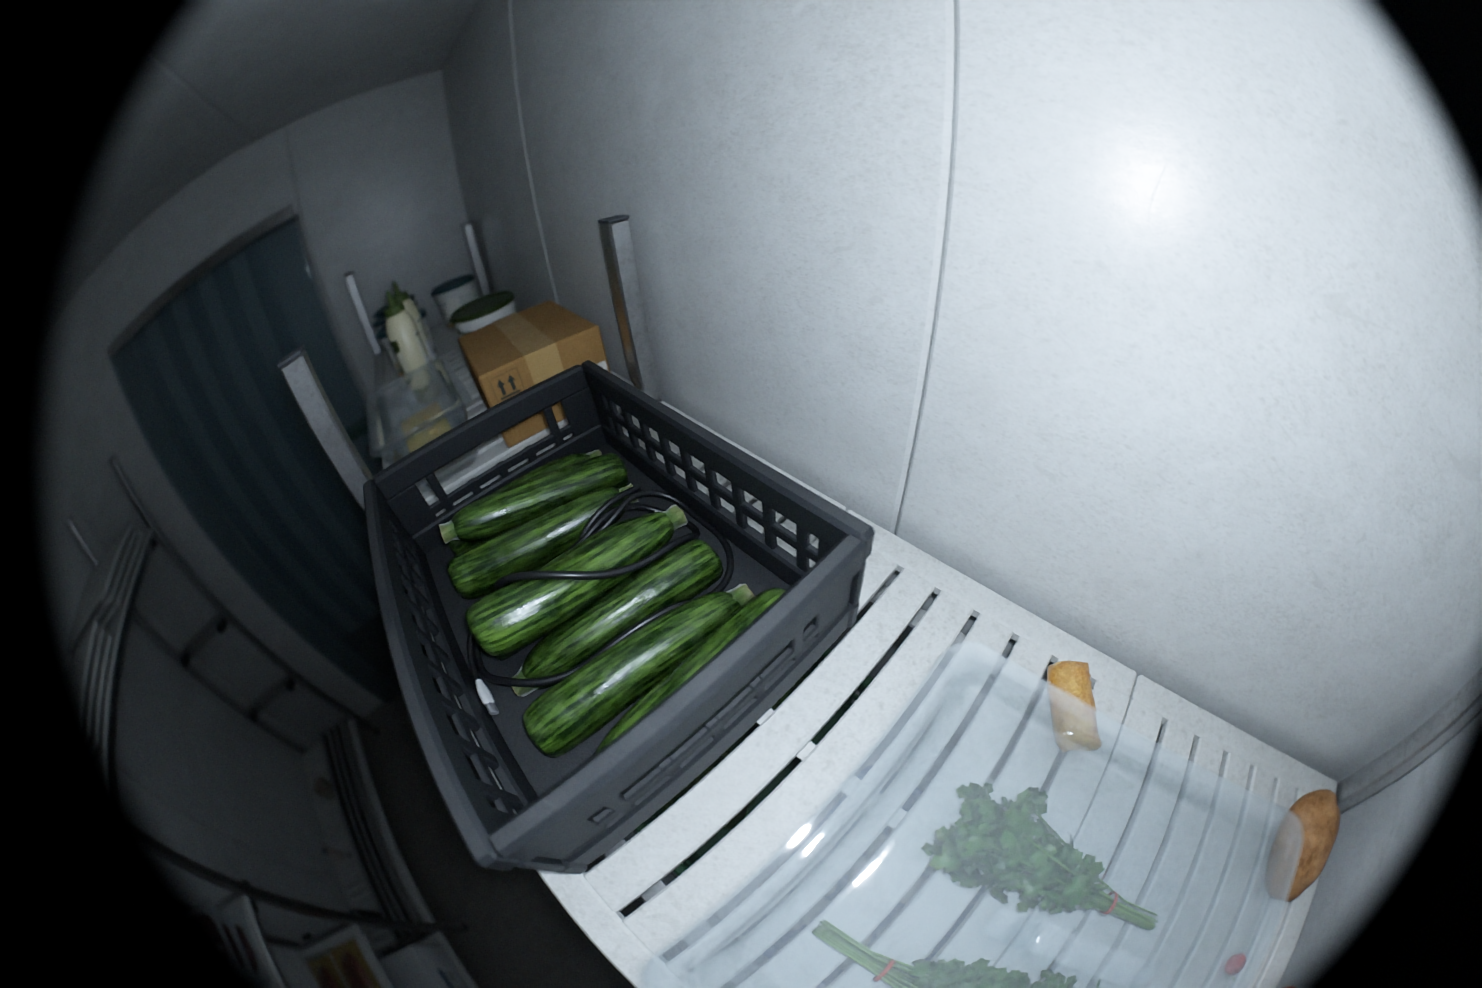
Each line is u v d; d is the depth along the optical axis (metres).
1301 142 0.075
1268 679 0.193
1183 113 0.122
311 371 0.278
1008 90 0.184
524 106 0.554
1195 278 0.166
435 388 0.707
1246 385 0.166
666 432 0.401
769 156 0.328
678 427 0.380
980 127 0.210
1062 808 0.215
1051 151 0.190
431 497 0.498
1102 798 0.212
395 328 0.599
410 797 1.110
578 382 0.486
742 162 0.349
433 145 0.916
